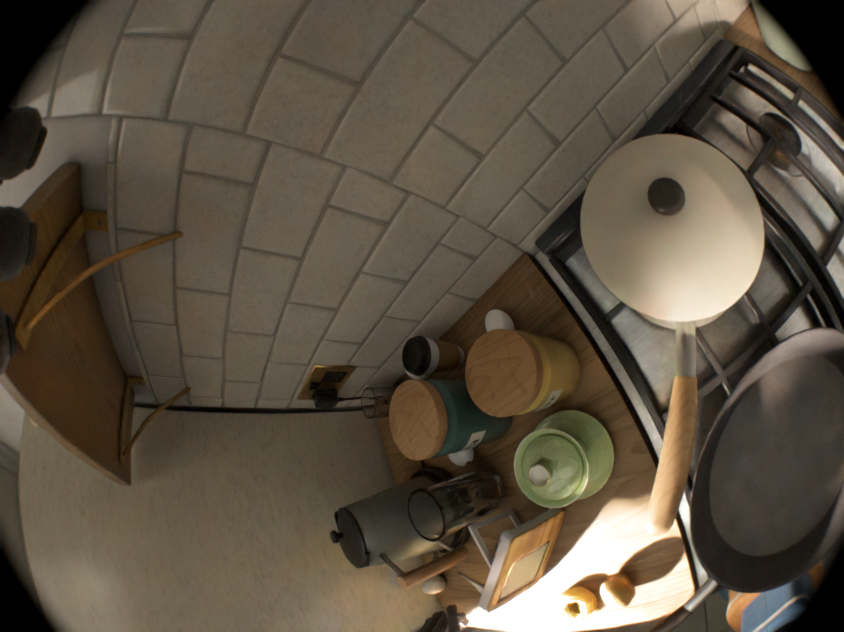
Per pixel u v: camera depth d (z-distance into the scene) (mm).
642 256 179
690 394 147
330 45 137
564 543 312
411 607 452
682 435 142
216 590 282
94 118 75
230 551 353
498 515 374
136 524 259
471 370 330
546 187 327
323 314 397
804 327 109
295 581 383
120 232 171
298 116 180
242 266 281
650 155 165
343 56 149
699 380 228
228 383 453
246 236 254
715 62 111
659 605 165
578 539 298
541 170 302
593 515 292
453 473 503
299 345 436
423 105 206
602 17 125
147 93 94
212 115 145
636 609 188
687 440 138
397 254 353
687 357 159
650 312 184
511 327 414
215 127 155
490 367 309
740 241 114
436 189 290
